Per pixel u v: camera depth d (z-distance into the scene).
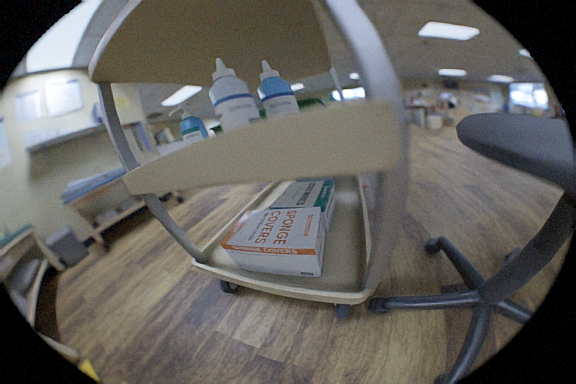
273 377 0.134
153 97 2.594
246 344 0.243
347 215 0.497
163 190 0.196
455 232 0.389
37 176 0.496
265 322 0.314
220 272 0.334
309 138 0.096
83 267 0.593
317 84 5.258
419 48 1.607
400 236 0.499
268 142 0.107
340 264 0.320
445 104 2.709
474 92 3.128
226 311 0.364
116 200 1.320
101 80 0.161
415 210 0.602
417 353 0.100
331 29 1.399
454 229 0.403
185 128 0.306
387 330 0.200
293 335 0.260
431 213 0.541
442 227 0.443
